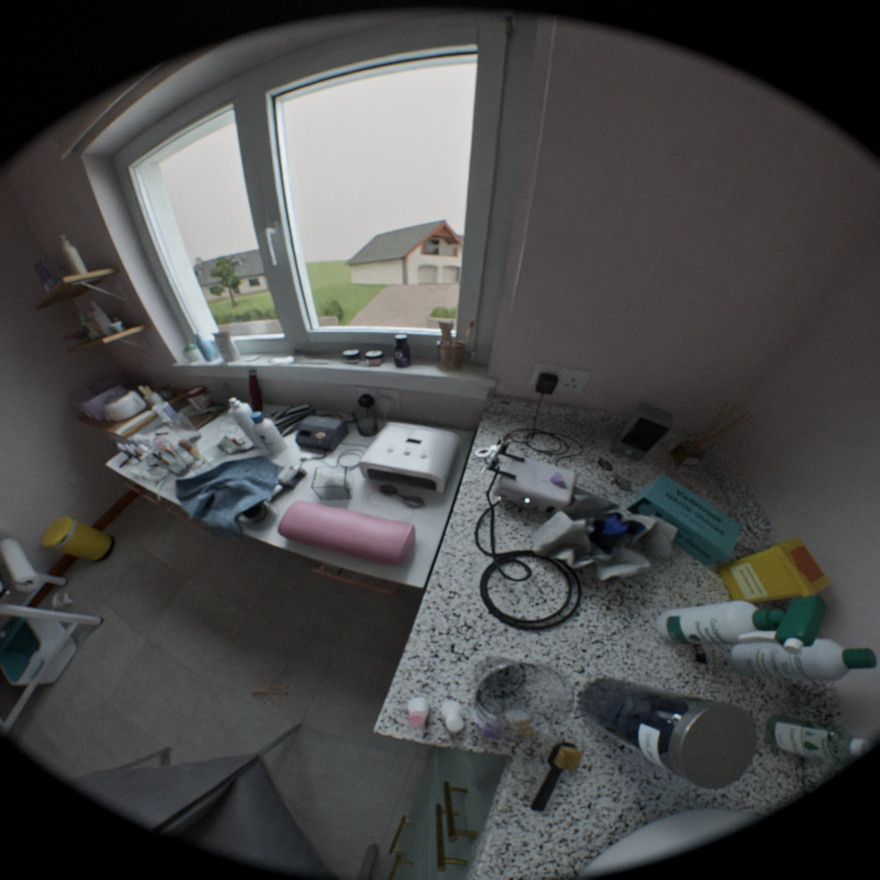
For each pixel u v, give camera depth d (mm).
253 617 834
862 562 148
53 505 722
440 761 335
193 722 381
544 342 556
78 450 865
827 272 179
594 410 677
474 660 257
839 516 213
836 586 171
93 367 845
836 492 230
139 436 714
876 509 153
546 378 595
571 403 684
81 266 359
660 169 176
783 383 369
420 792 268
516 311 507
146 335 748
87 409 728
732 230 217
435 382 720
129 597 748
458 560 388
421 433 676
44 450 673
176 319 772
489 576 361
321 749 412
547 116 144
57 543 623
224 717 439
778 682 139
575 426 702
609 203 261
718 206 192
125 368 1003
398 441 647
